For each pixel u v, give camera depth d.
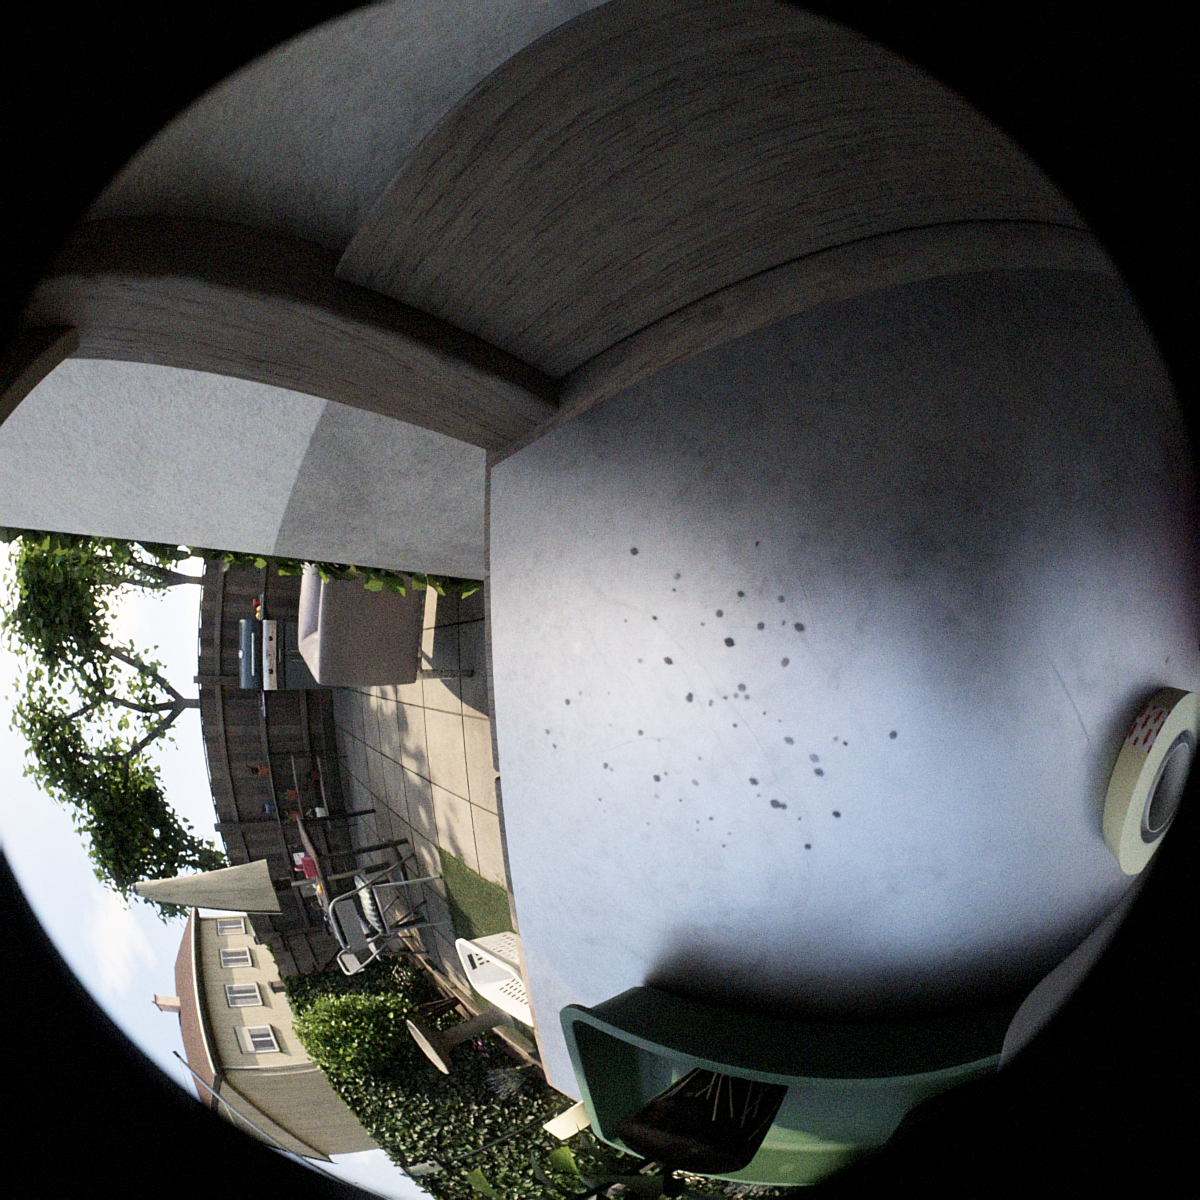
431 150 0.057
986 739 0.063
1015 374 0.053
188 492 0.283
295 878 2.959
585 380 0.181
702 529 0.133
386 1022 1.385
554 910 0.167
